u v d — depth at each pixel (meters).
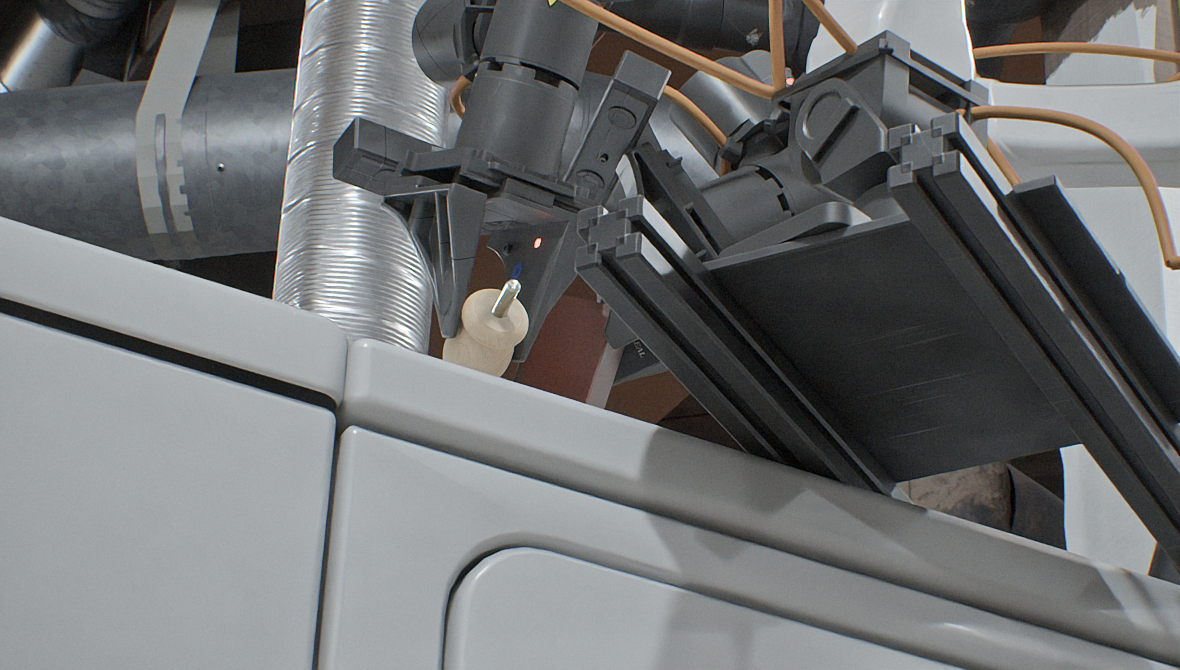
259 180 3.007
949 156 1.182
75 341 1.219
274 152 3.002
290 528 1.228
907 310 1.315
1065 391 1.308
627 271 1.242
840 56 1.420
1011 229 1.220
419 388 1.284
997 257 1.224
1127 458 1.363
